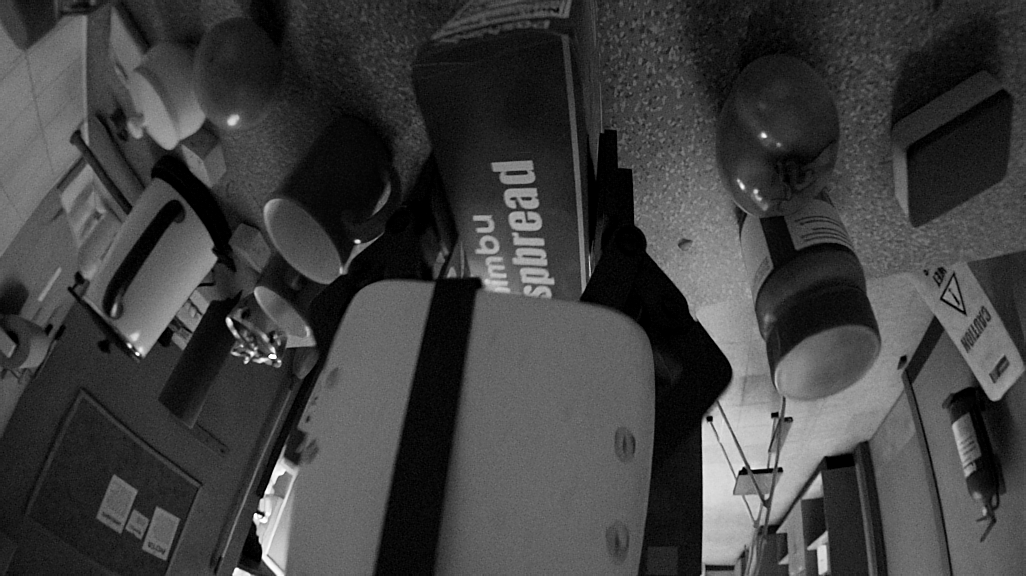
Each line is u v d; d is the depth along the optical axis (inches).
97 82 12.57
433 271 5.77
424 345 3.62
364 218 10.69
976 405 25.97
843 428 71.00
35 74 7.90
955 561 26.88
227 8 8.91
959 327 25.91
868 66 5.29
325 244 11.66
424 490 2.78
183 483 54.45
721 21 6.35
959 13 3.29
